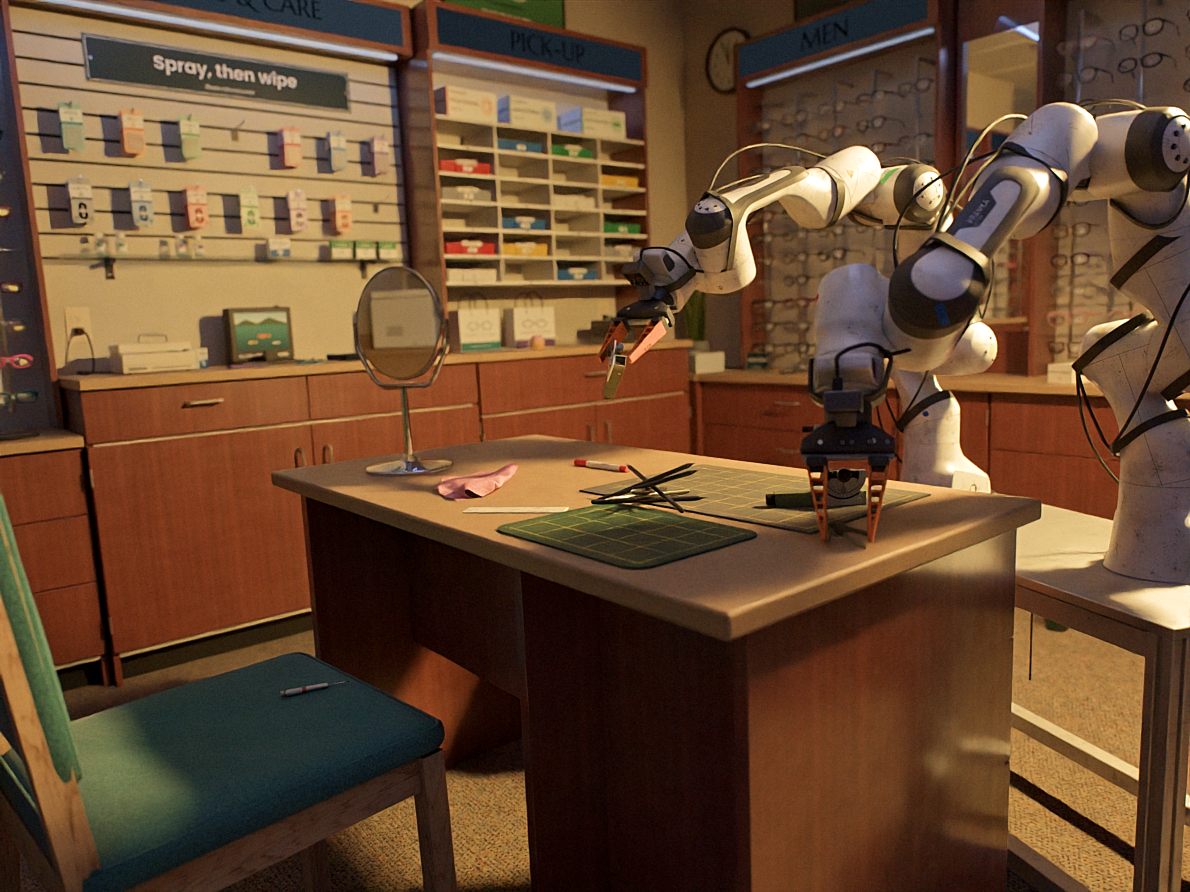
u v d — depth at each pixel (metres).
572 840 1.273
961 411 3.053
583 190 3.916
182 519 2.644
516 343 3.653
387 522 1.358
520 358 3.353
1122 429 1.311
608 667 1.265
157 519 2.599
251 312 3.039
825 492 1.038
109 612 2.539
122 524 2.540
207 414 2.664
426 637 1.892
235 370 2.681
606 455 1.782
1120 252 1.253
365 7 3.194
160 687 2.575
